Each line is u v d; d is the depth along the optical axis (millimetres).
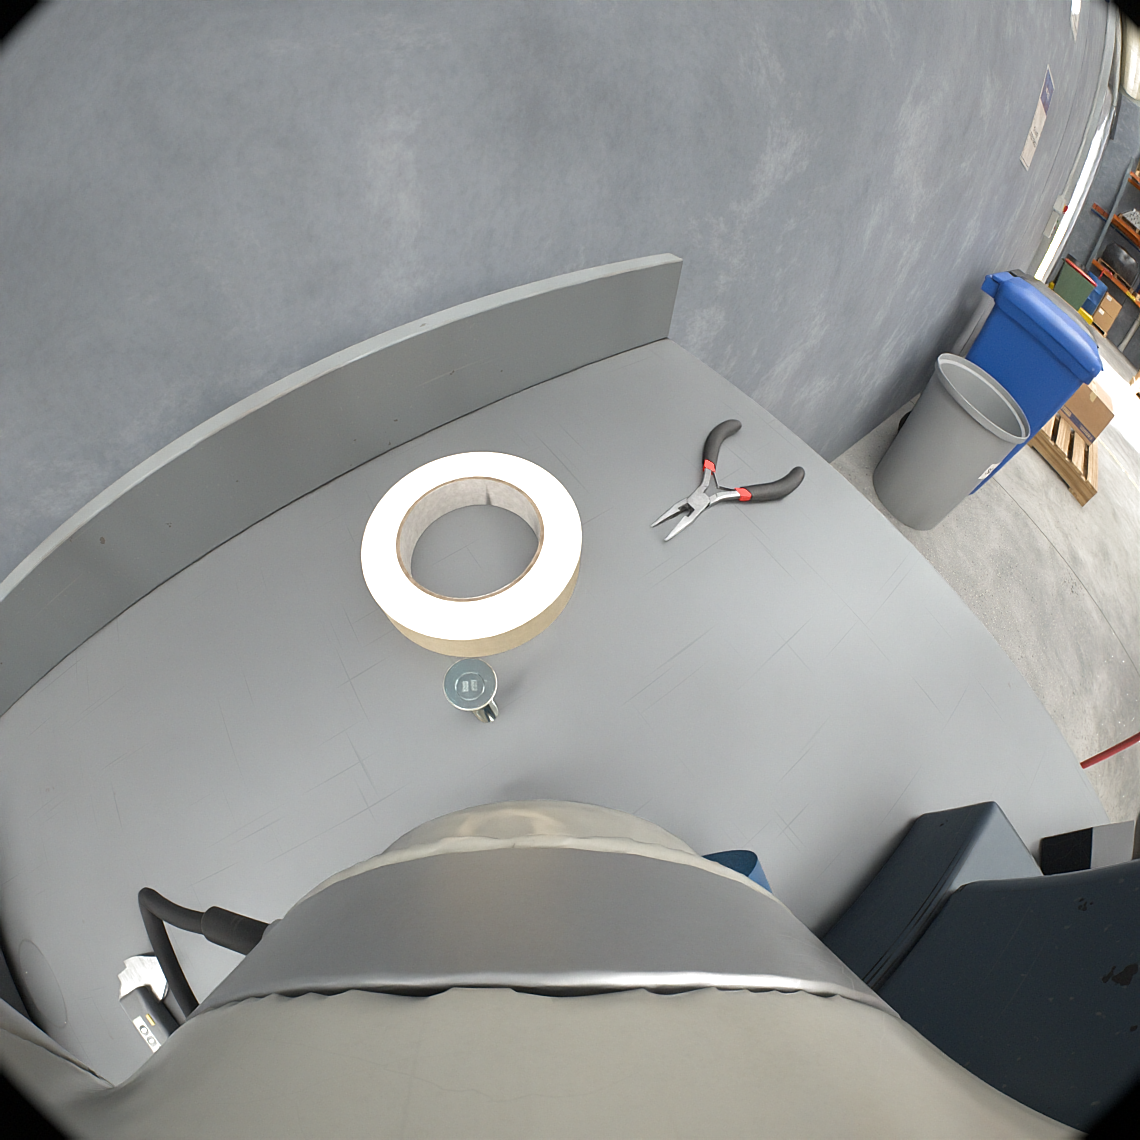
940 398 1095
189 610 230
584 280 292
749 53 227
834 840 182
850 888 167
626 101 238
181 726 192
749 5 180
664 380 357
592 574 258
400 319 293
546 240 311
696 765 204
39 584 158
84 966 88
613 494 289
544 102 214
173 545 228
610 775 201
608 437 317
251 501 252
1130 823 115
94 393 170
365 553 231
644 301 341
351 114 161
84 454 186
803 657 235
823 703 221
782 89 272
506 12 146
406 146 197
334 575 250
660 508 285
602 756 206
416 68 157
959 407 1030
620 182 299
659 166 302
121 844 146
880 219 538
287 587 244
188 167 126
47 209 76
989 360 1161
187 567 246
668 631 242
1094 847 116
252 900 151
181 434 236
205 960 125
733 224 401
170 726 191
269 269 206
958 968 73
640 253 373
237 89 109
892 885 148
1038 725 205
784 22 200
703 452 306
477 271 300
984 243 964
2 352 100
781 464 313
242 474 235
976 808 142
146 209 126
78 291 124
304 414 238
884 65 266
